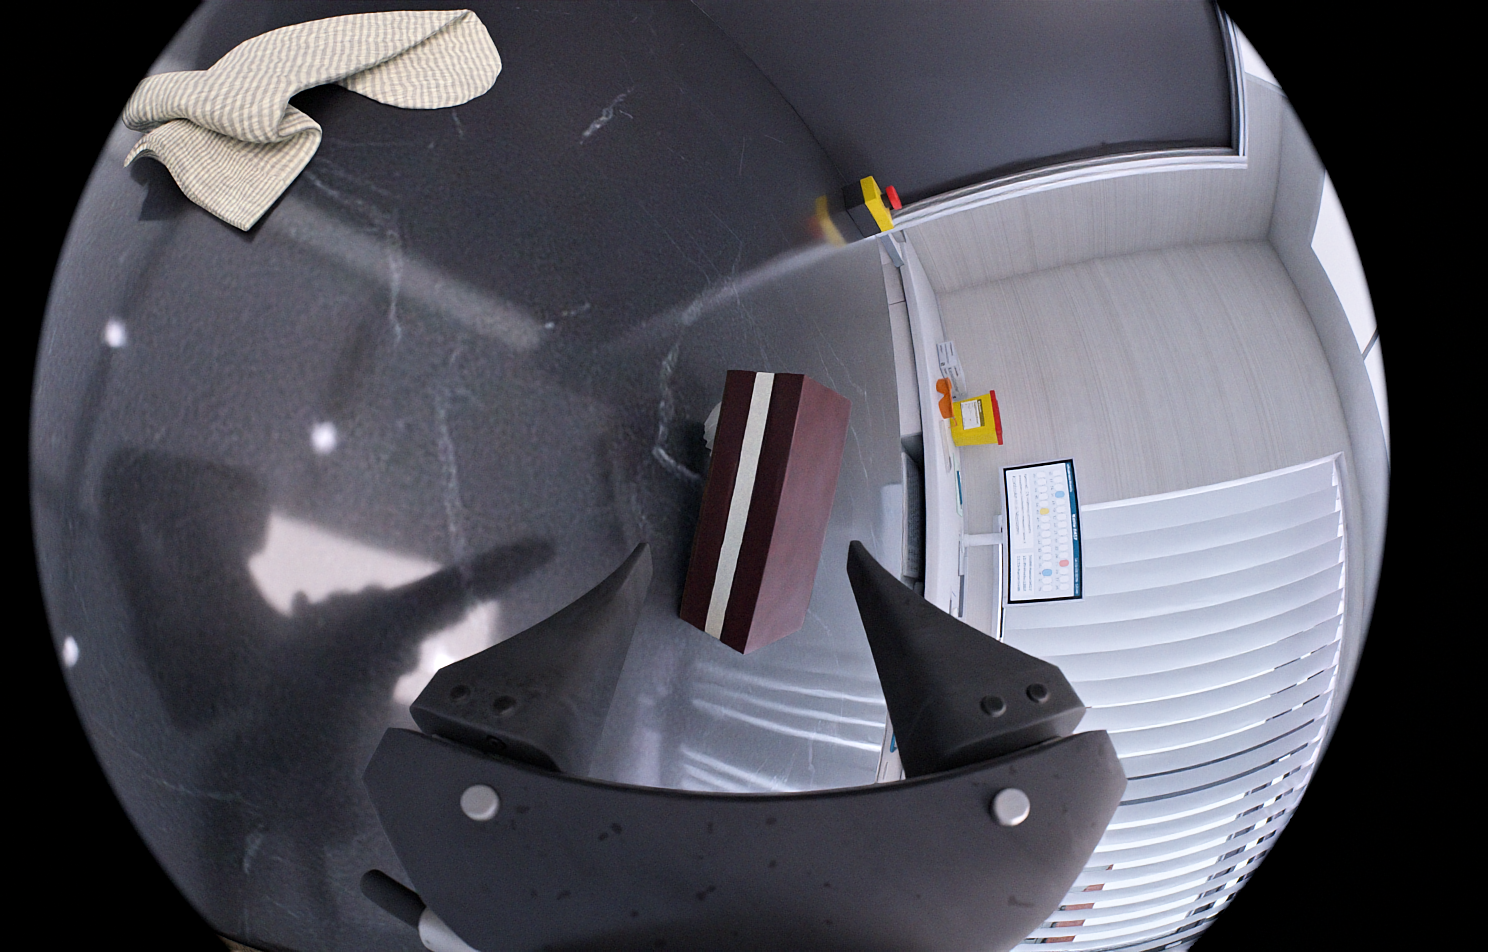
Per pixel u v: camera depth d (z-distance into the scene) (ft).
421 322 0.388
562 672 0.225
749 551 0.556
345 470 0.313
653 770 0.542
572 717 0.206
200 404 0.178
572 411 0.541
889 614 0.274
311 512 0.278
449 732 0.182
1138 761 1.960
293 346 0.268
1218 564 2.052
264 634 0.211
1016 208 3.744
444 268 0.409
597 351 0.583
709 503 0.610
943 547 3.289
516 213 0.488
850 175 1.884
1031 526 3.593
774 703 0.802
